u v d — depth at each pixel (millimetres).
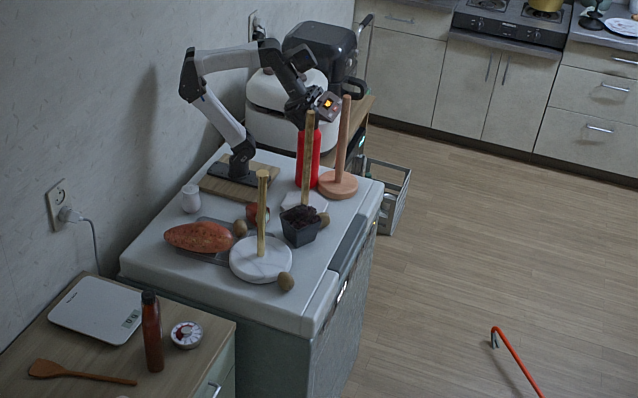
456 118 3930
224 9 2246
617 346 2874
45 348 1604
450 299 3032
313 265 1859
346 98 1952
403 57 3840
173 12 1940
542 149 3843
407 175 3462
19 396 1495
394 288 3065
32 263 1622
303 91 1950
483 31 3611
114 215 1923
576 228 3506
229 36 2338
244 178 2113
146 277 1840
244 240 1879
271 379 1890
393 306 2975
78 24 1553
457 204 3604
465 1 3723
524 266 3243
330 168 2241
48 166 1584
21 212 1535
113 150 1830
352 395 2586
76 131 1651
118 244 1987
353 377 2653
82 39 1580
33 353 1590
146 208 2093
